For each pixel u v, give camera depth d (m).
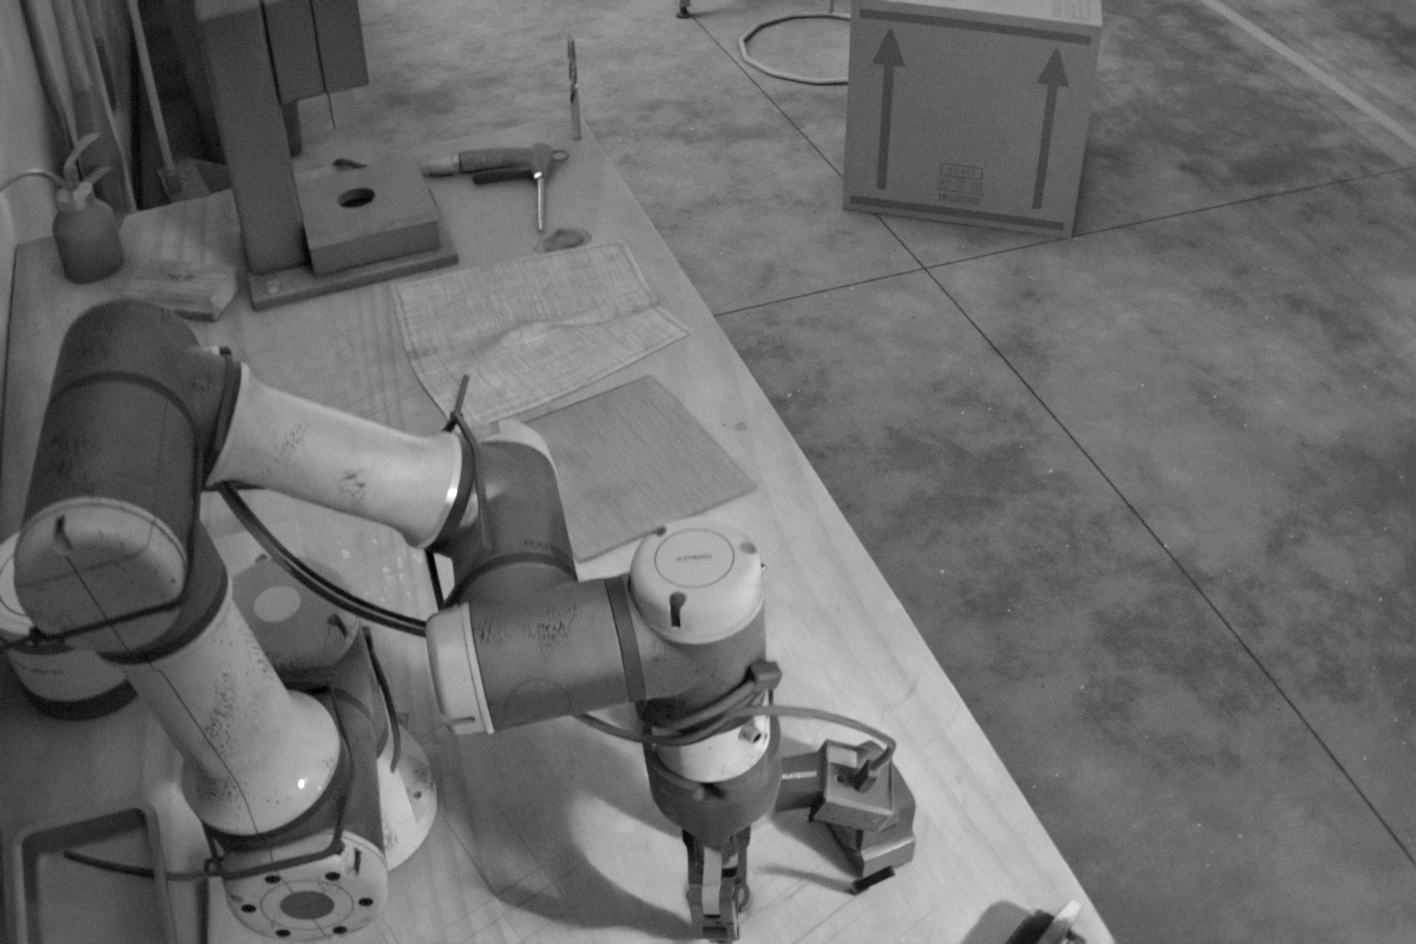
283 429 0.661
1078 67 2.751
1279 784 1.921
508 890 0.879
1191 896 1.788
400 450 0.696
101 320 0.623
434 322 1.349
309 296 1.384
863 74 2.879
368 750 0.761
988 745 0.964
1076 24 2.689
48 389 1.284
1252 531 2.322
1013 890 0.873
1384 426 2.532
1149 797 1.917
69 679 0.948
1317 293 2.871
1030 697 2.065
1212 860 1.830
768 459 1.194
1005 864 0.889
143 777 0.941
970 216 3.044
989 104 2.856
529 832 0.914
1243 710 2.029
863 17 2.792
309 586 0.766
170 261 1.395
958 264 2.941
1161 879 1.812
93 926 0.841
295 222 1.372
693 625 0.637
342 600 0.766
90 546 0.521
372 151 3.357
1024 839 0.903
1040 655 2.127
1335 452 2.476
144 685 0.604
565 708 0.655
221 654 0.612
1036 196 2.972
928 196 3.037
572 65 1.561
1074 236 3.027
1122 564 2.270
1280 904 1.768
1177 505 2.375
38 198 1.721
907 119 2.925
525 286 1.392
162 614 0.552
